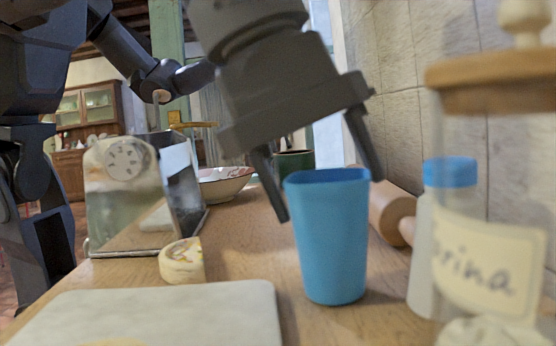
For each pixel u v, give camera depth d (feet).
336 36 3.007
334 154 6.603
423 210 0.745
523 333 0.510
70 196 17.972
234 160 20.029
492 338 0.514
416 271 0.767
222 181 2.014
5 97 1.806
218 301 0.875
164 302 0.886
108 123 18.660
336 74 0.811
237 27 0.758
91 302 0.893
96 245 1.325
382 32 1.764
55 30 1.983
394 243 1.179
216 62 0.942
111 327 0.764
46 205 2.424
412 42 1.416
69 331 0.741
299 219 0.828
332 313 0.826
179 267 1.043
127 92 18.846
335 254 0.814
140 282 1.101
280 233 1.489
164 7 3.303
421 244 0.751
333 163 6.625
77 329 0.751
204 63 2.772
